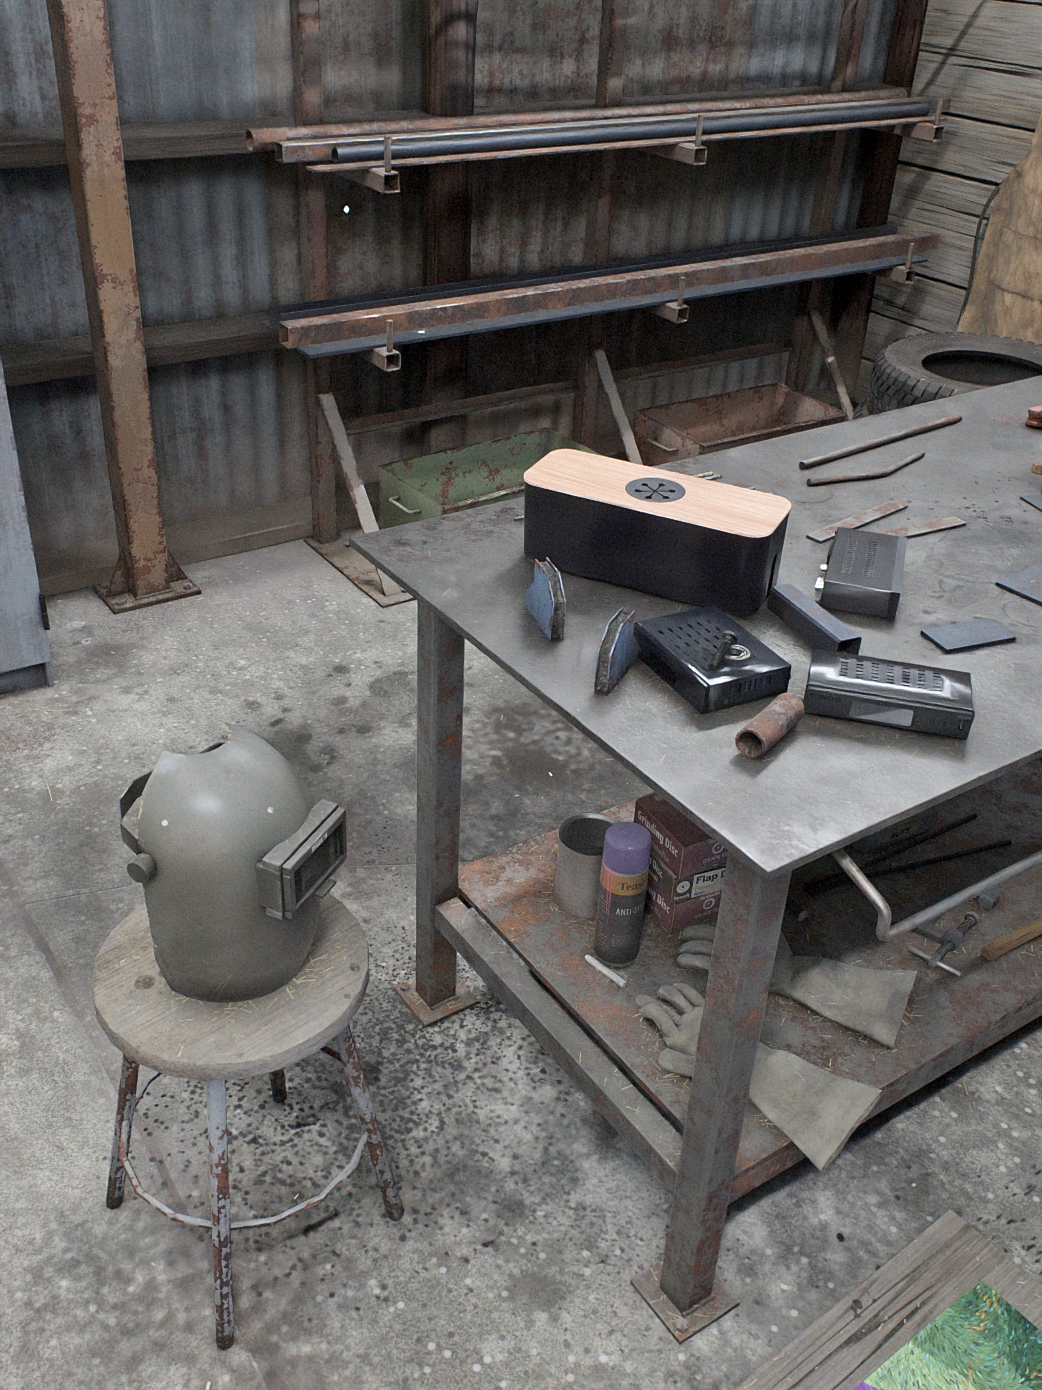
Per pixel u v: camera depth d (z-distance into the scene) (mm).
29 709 2812
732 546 1544
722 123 3352
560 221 3753
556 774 2691
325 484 3451
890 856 2128
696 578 1589
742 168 4041
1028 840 2189
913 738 1391
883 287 4343
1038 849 2169
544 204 3694
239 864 1386
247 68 3080
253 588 3319
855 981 1869
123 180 2759
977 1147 1942
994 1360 1531
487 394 3882
